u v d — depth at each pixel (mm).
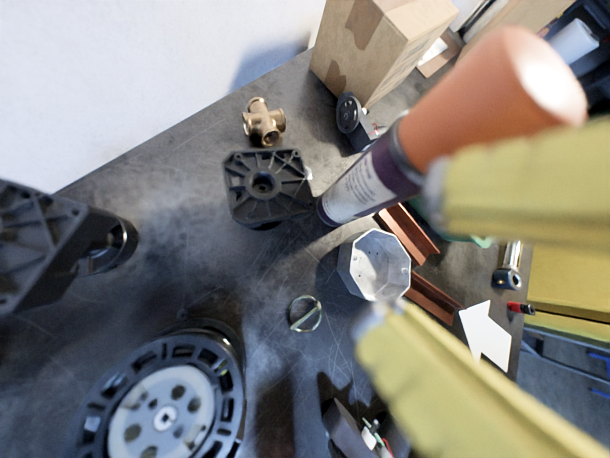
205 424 122
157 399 118
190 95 254
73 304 152
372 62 240
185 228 192
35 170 179
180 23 188
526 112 60
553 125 61
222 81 279
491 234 62
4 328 138
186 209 197
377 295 232
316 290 217
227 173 139
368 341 54
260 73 333
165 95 227
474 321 277
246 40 262
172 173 202
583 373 1014
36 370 137
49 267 95
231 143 233
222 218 206
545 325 567
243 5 225
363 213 173
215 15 208
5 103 138
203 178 211
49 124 164
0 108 138
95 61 160
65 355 144
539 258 611
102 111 188
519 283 300
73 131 181
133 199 185
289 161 157
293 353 193
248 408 170
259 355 183
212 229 200
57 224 102
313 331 204
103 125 198
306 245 228
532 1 357
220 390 128
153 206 189
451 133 78
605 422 1574
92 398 109
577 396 1553
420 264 264
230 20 225
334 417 165
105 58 163
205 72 247
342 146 289
